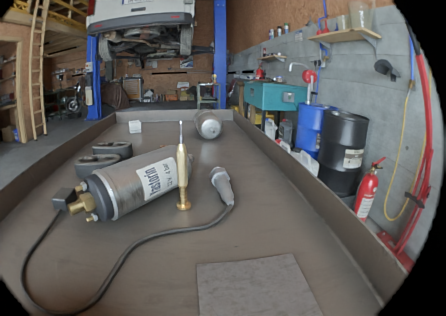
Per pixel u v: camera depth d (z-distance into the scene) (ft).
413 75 2.496
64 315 0.279
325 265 0.457
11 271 0.335
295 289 0.397
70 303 0.325
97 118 16.677
